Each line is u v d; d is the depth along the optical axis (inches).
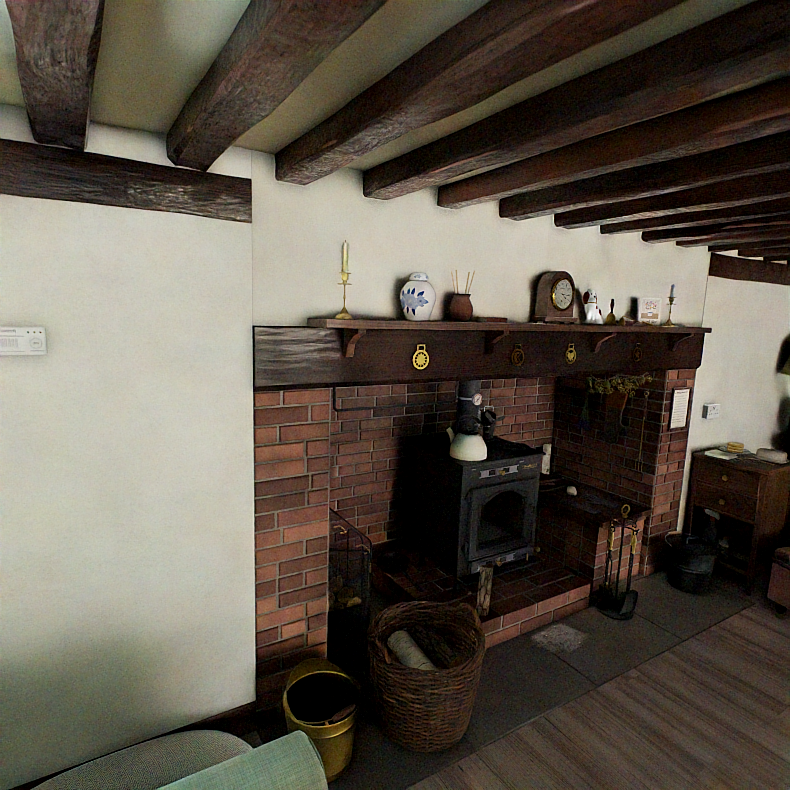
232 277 68.69
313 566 81.61
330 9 29.18
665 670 97.16
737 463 124.81
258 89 40.73
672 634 108.26
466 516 107.31
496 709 85.94
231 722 77.99
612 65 41.15
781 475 123.75
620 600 120.48
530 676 94.08
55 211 57.79
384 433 124.12
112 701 68.82
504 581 116.12
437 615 90.13
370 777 72.66
